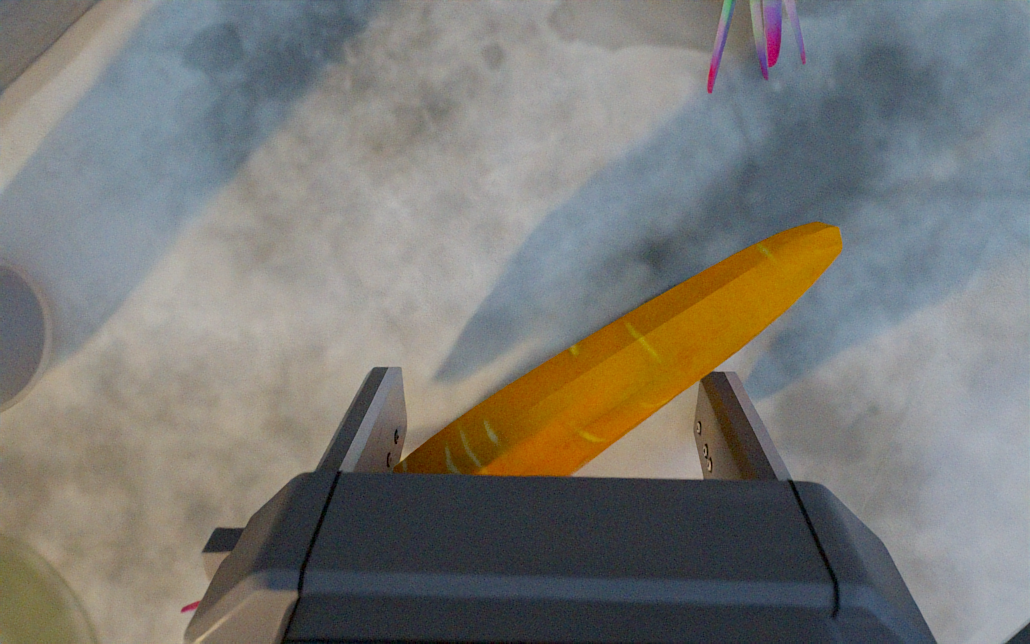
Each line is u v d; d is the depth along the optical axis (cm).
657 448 19.6
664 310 16.9
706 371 17.1
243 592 10.6
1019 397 19.1
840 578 10.2
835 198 19.5
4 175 20.8
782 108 19.6
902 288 19.3
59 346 20.6
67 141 20.8
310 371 20.2
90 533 20.4
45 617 20.3
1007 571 19.0
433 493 11.8
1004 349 19.1
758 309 16.6
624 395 16.5
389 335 20.1
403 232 20.1
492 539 10.9
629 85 19.9
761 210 19.6
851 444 19.2
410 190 20.2
